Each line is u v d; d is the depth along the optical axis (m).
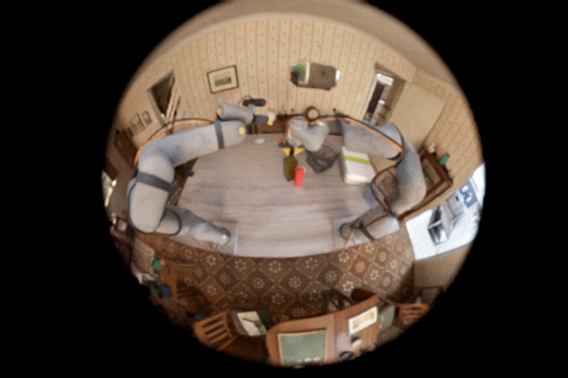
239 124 0.301
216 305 0.654
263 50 0.787
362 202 0.793
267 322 0.451
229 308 0.479
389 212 0.276
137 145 1.079
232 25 0.383
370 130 0.228
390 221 0.276
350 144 0.291
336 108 1.528
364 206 0.772
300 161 1.008
